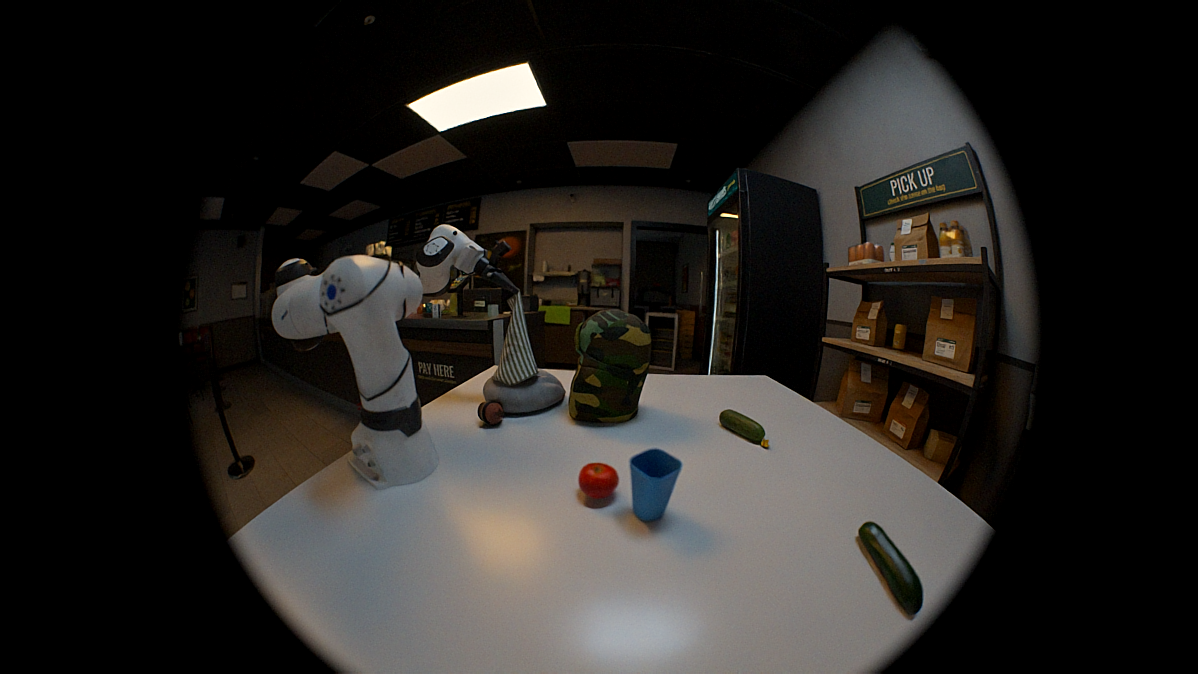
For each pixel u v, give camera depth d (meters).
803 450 0.449
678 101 1.475
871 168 0.712
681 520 0.310
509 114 1.634
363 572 0.117
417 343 1.334
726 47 0.778
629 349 0.606
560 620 0.151
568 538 0.275
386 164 1.854
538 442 0.522
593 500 0.357
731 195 1.446
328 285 0.188
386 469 0.288
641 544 0.268
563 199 3.444
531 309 2.029
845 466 0.352
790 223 1.317
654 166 2.700
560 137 2.119
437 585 0.155
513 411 0.628
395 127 1.311
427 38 0.515
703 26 0.647
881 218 0.759
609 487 0.342
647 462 0.352
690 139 2.029
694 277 4.933
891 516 0.174
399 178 2.305
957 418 0.306
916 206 0.478
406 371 0.339
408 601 0.115
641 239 6.786
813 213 1.286
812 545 0.204
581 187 3.400
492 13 0.506
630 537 0.282
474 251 0.581
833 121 0.850
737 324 1.455
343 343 1.417
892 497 0.211
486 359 1.331
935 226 0.404
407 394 0.338
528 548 0.249
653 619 0.154
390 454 0.298
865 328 0.802
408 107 1.116
